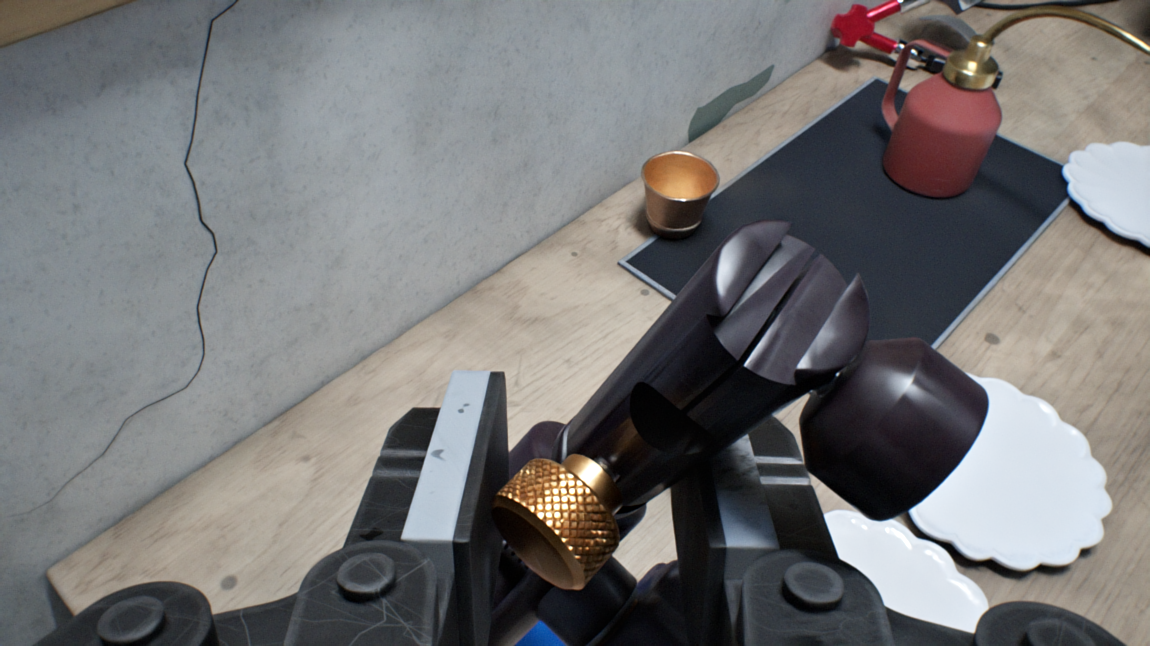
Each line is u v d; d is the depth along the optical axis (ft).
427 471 0.311
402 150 1.769
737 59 2.614
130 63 1.259
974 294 2.237
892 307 2.195
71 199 1.306
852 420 0.242
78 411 1.530
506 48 1.832
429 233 1.979
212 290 1.602
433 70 1.710
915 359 0.243
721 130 2.695
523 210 2.209
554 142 2.147
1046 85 2.938
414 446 0.349
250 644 0.256
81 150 1.276
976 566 1.741
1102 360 2.121
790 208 2.438
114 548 1.696
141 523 1.734
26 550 1.619
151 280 1.492
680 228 2.291
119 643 0.230
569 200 2.346
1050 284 2.292
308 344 1.884
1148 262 2.364
